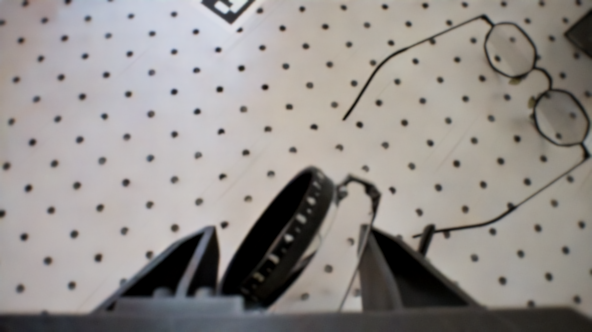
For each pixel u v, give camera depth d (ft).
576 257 0.958
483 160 1.013
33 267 0.903
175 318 0.216
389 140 1.017
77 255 0.914
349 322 0.214
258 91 1.038
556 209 0.987
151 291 0.385
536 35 1.117
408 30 1.103
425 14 1.119
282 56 1.067
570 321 0.214
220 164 0.983
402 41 1.093
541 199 0.992
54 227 0.928
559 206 0.989
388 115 1.034
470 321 0.215
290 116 1.023
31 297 0.886
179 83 1.035
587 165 1.021
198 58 1.056
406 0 1.129
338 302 0.910
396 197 0.979
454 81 1.068
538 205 0.988
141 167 0.974
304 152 1.000
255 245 0.499
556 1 1.150
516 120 1.045
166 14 1.087
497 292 0.929
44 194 0.947
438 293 0.374
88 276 0.903
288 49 1.073
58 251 0.915
